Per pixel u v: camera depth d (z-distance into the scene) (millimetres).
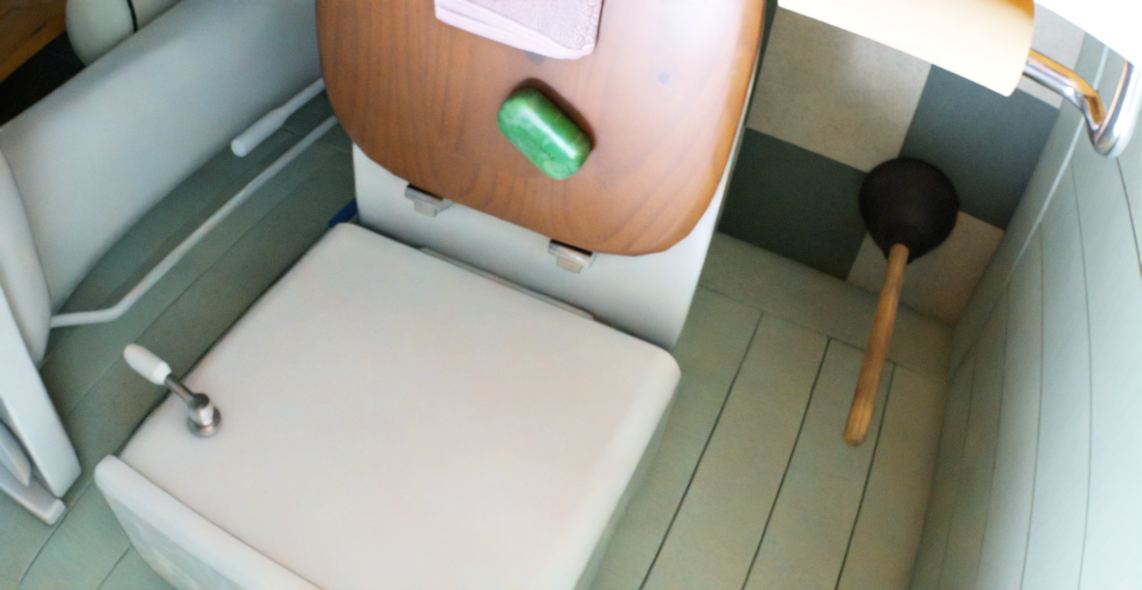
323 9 681
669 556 859
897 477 954
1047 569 495
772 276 1170
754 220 1187
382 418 713
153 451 656
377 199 875
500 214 748
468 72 661
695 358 1055
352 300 803
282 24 1138
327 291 808
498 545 642
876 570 863
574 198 699
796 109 1050
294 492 651
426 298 815
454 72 667
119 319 993
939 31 281
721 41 557
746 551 870
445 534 643
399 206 868
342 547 623
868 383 812
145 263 1067
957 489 825
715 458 952
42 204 817
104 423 881
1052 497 547
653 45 579
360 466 677
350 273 828
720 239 1213
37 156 808
